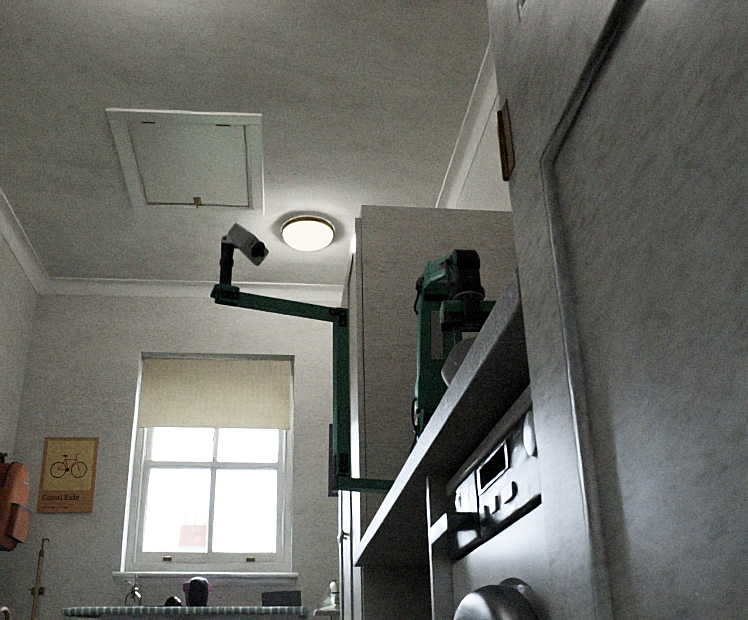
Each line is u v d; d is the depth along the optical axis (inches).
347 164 147.01
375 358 98.18
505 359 31.84
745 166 14.07
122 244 171.17
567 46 22.65
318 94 129.14
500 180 123.14
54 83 124.36
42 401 174.77
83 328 182.77
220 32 115.87
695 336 15.79
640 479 18.11
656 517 17.24
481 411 37.87
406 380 97.46
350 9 112.56
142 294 187.54
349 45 119.15
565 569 21.89
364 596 85.90
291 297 191.45
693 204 15.96
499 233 107.50
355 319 101.53
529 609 30.57
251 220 163.87
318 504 172.54
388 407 95.81
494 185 126.73
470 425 39.89
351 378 109.42
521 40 27.31
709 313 15.27
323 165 147.11
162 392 180.36
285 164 146.50
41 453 170.13
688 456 15.93
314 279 188.38
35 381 176.42
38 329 181.43
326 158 145.16
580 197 22.38
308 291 191.82
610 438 19.90
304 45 118.89
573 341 22.30
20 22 112.24
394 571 87.33
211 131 136.41
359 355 98.20
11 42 115.76
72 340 181.30
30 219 160.79
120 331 183.49
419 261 104.37
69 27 113.63
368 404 95.69
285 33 116.51
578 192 22.54
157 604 160.48
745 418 13.92
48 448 170.64
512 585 35.56
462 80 126.80
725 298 14.69
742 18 14.14
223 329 186.54
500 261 105.74
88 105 129.57
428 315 75.83
